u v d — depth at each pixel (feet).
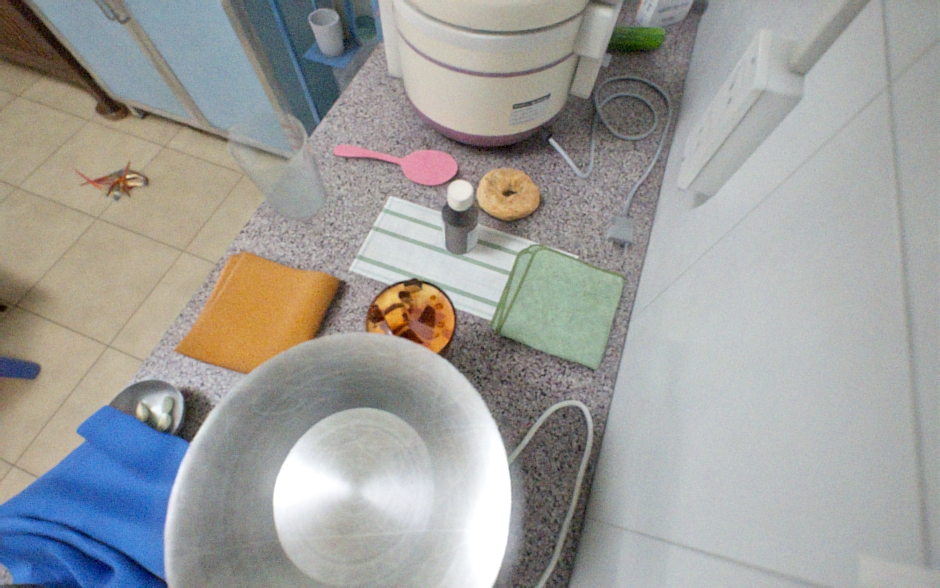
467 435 0.913
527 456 1.548
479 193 1.979
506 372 1.681
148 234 5.113
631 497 1.155
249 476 0.900
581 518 1.465
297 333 1.642
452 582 0.798
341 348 0.967
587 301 1.790
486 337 1.743
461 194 1.577
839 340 0.629
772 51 1.071
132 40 4.337
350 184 2.067
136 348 4.501
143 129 5.838
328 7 4.566
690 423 0.980
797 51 1.021
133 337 4.553
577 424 1.601
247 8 3.596
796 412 0.663
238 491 0.880
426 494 0.936
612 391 1.659
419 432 0.987
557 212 2.023
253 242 1.914
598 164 2.158
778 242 0.886
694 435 0.943
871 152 0.705
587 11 1.582
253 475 0.905
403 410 0.992
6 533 1.251
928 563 0.416
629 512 1.134
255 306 1.728
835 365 0.619
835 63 0.915
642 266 1.926
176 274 4.889
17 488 3.906
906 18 0.738
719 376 0.928
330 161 2.127
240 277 1.775
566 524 1.439
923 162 0.593
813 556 0.544
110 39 4.462
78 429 1.436
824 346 0.654
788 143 0.994
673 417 1.077
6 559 1.312
